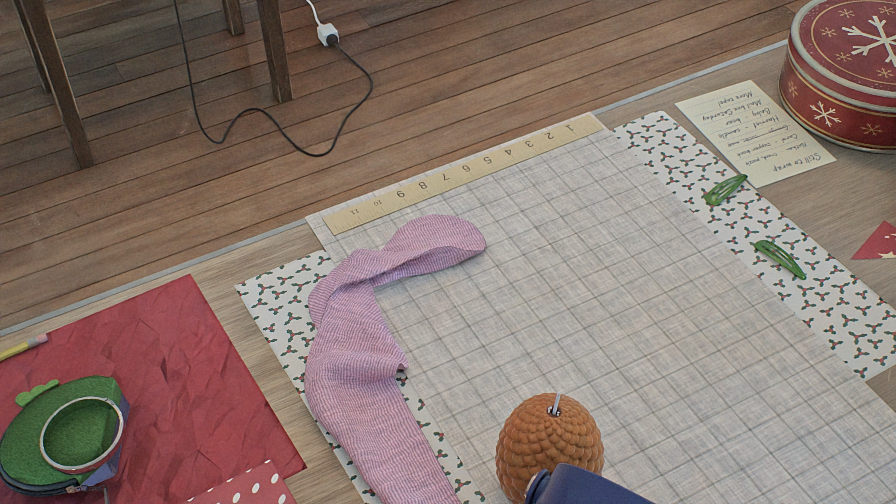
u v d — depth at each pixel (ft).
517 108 7.669
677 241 3.342
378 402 2.927
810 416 2.881
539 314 3.145
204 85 7.916
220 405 2.943
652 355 3.033
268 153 7.373
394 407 2.914
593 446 2.541
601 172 3.570
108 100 7.810
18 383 3.006
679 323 3.113
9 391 2.988
